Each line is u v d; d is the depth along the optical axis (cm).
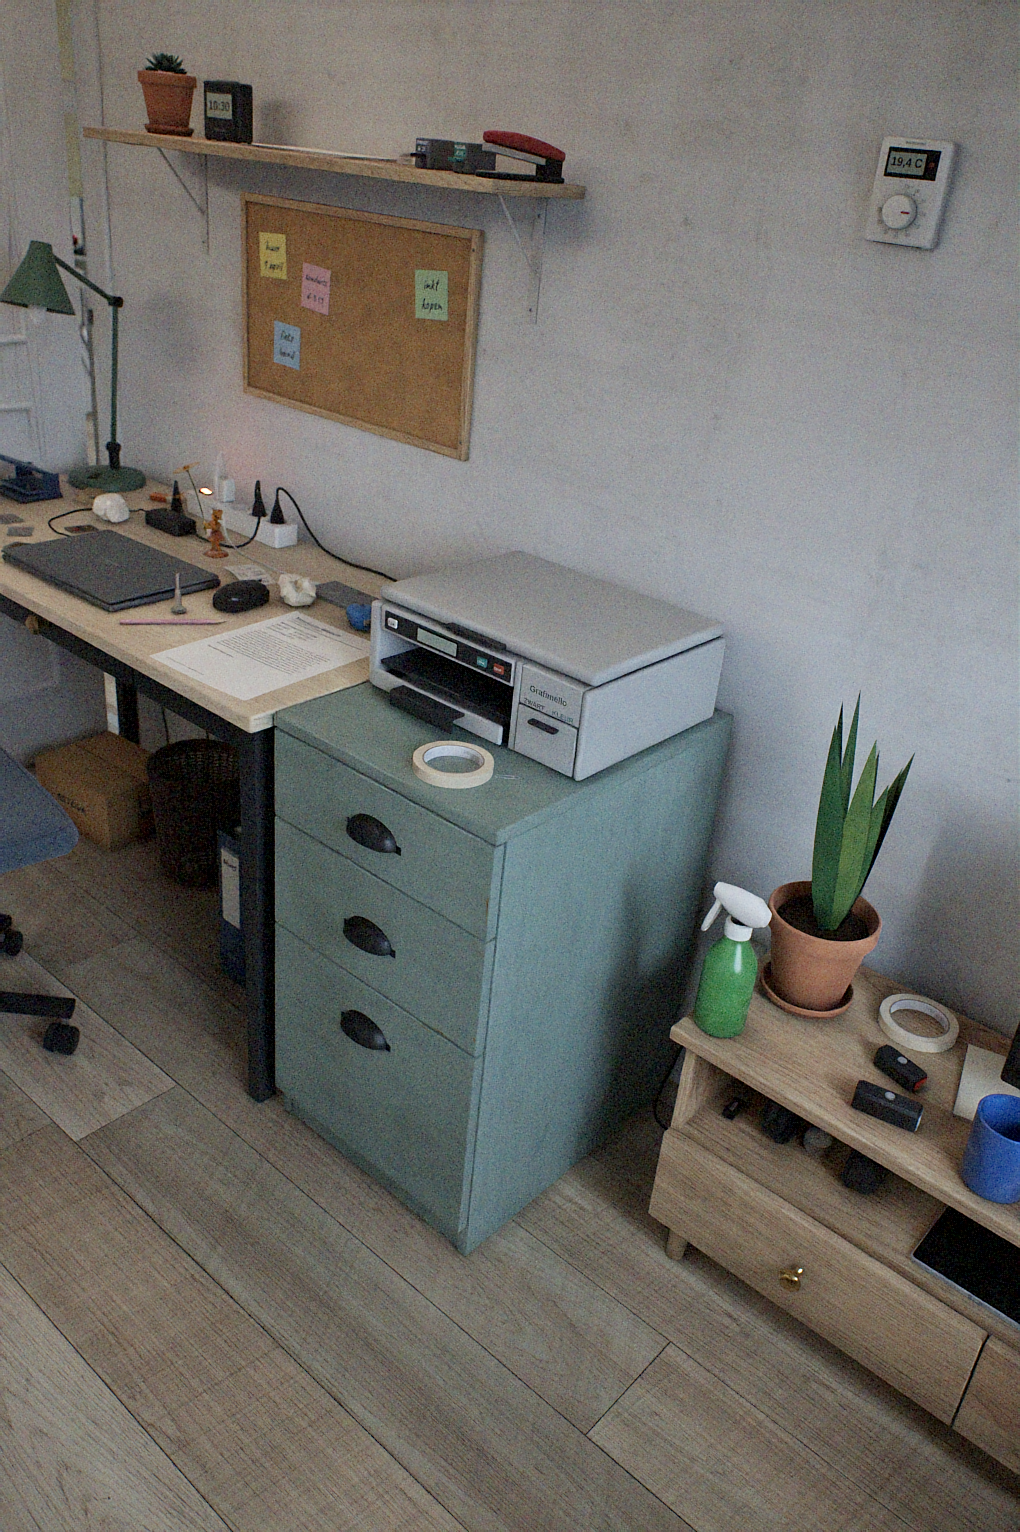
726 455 172.2
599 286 177.8
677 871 185.0
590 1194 191.4
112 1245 174.6
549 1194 190.6
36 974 226.5
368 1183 189.2
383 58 191.8
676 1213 171.6
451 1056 162.6
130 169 242.1
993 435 147.1
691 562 181.4
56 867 258.2
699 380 171.5
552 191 169.5
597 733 154.1
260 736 171.0
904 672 164.0
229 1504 143.7
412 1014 165.8
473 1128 166.1
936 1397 149.9
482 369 197.2
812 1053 157.5
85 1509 141.7
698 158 161.7
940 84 139.5
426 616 167.7
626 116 166.9
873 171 147.3
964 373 147.2
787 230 156.6
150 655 179.0
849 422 158.7
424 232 195.3
